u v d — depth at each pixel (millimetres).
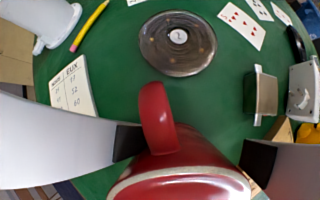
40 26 91
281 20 113
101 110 140
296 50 99
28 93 1054
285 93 115
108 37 142
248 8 123
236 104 125
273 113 92
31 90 1040
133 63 137
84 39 147
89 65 144
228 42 127
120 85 138
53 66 153
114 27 142
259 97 95
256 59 123
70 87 138
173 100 132
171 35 122
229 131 125
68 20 136
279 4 110
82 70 137
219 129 127
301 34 102
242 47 125
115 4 144
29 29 77
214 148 58
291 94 92
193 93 131
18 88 875
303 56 88
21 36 341
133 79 137
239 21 124
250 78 109
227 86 127
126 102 137
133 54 138
